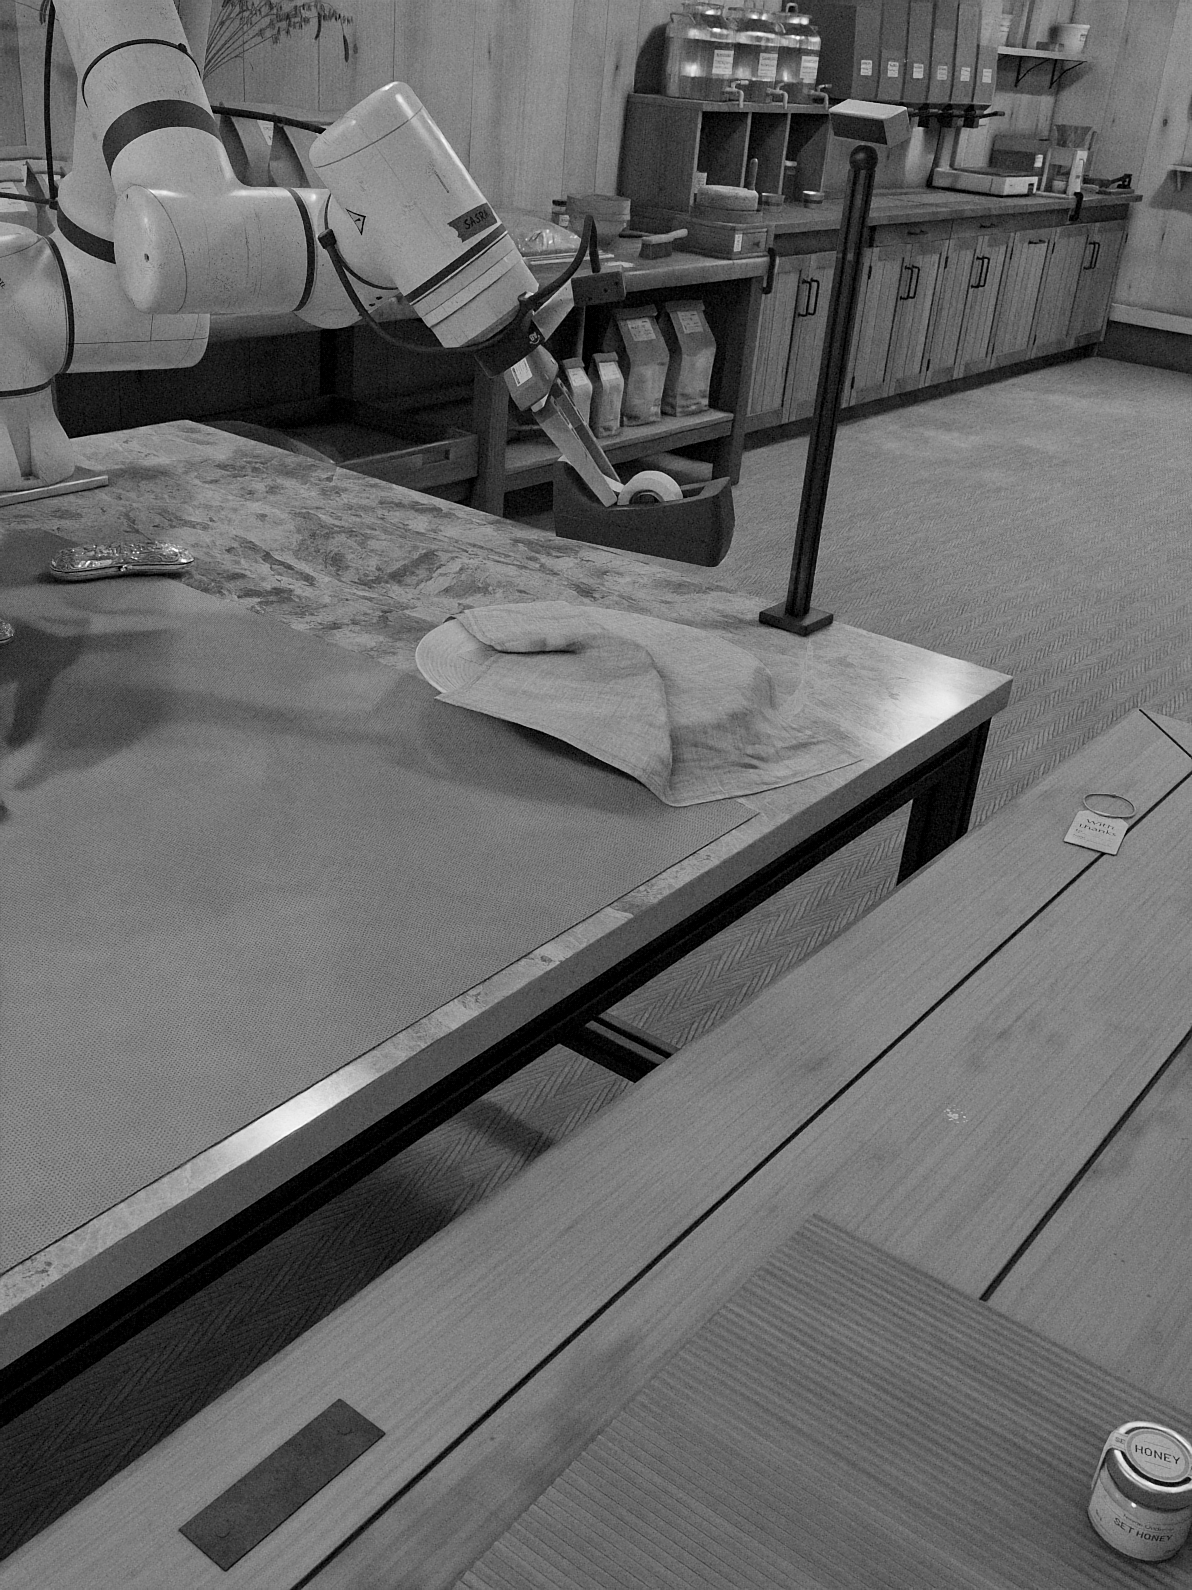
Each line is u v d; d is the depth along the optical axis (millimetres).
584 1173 937
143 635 1499
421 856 1154
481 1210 901
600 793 1272
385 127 1190
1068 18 8009
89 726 1308
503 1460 746
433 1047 952
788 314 5744
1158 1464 711
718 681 1384
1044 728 3698
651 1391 787
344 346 4592
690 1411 778
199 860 1123
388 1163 2127
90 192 1746
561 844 1189
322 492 1983
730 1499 732
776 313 5674
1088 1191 960
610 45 5296
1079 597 4627
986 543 5059
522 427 4629
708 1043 1067
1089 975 1187
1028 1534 729
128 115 1258
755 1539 714
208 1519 704
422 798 1239
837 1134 990
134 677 1407
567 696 1308
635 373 4923
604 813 1241
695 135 5341
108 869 1101
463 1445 752
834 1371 808
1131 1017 1139
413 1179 2102
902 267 6314
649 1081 1024
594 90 5310
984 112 7336
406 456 4115
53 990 965
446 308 1247
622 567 1808
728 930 2751
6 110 3685
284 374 4641
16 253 1755
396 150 1195
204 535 1790
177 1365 1787
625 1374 800
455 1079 1025
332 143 1195
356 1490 725
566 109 5230
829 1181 948
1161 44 7822
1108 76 8021
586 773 1304
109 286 1806
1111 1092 1054
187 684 1403
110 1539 692
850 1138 987
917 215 6181
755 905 1291
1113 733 1621
